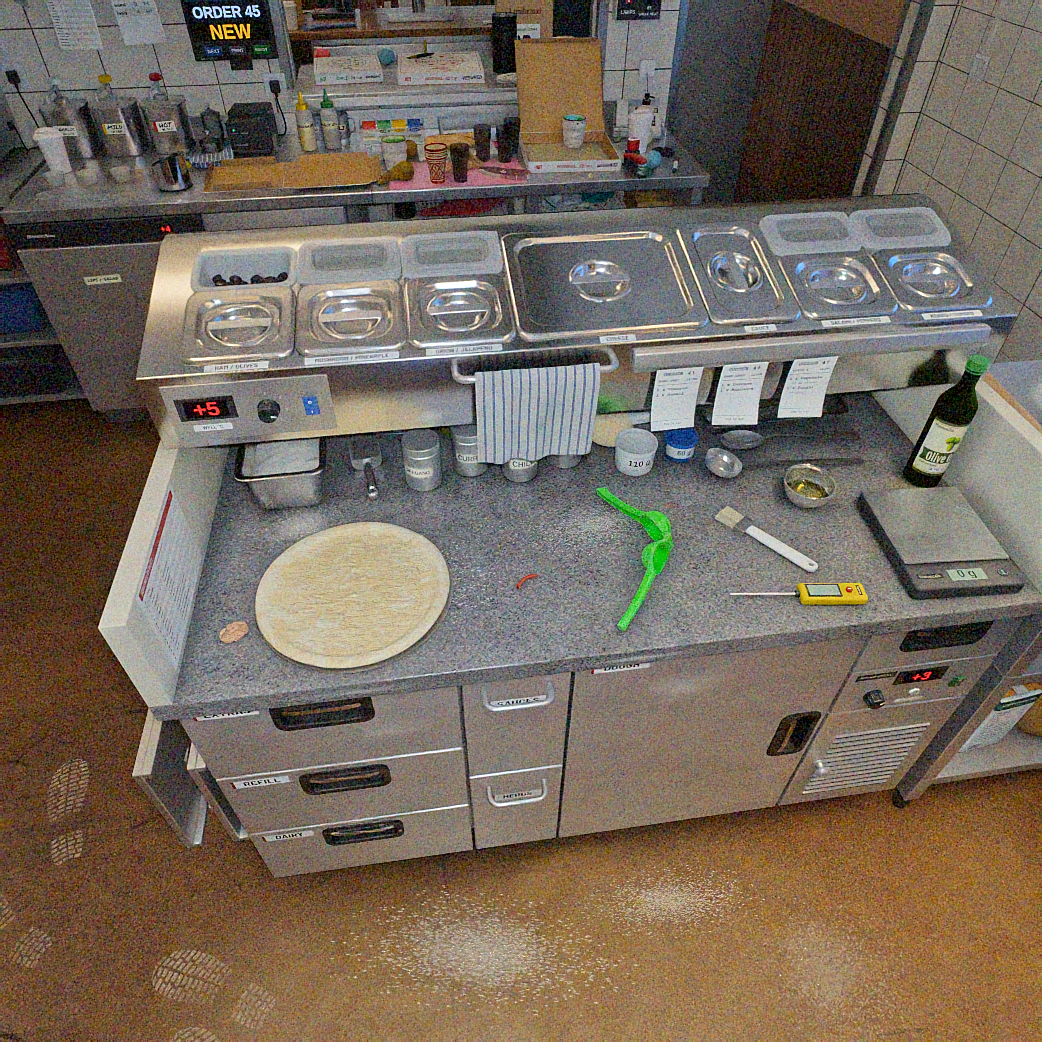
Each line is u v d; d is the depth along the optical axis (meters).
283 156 2.752
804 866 1.769
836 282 1.286
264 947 1.639
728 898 1.716
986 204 2.934
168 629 1.092
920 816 1.857
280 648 1.138
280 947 1.639
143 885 1.733
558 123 2.839
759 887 1.734
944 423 1.331
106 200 2.438
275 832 1.459
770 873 1.757
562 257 1.300
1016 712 1.689
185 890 1.725
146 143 2.786
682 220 1.370
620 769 1.482
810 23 4.009
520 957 1.627
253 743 1.226
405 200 2.526
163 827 1.833
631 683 1.265
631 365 1.226
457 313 1.239
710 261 1.305
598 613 1.207
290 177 2.585
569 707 1.318
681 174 2.623
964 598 1.232
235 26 2.624
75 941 1.645
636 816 1.654
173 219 2.450
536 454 1.253
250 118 2.707
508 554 1.303
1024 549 1.266
